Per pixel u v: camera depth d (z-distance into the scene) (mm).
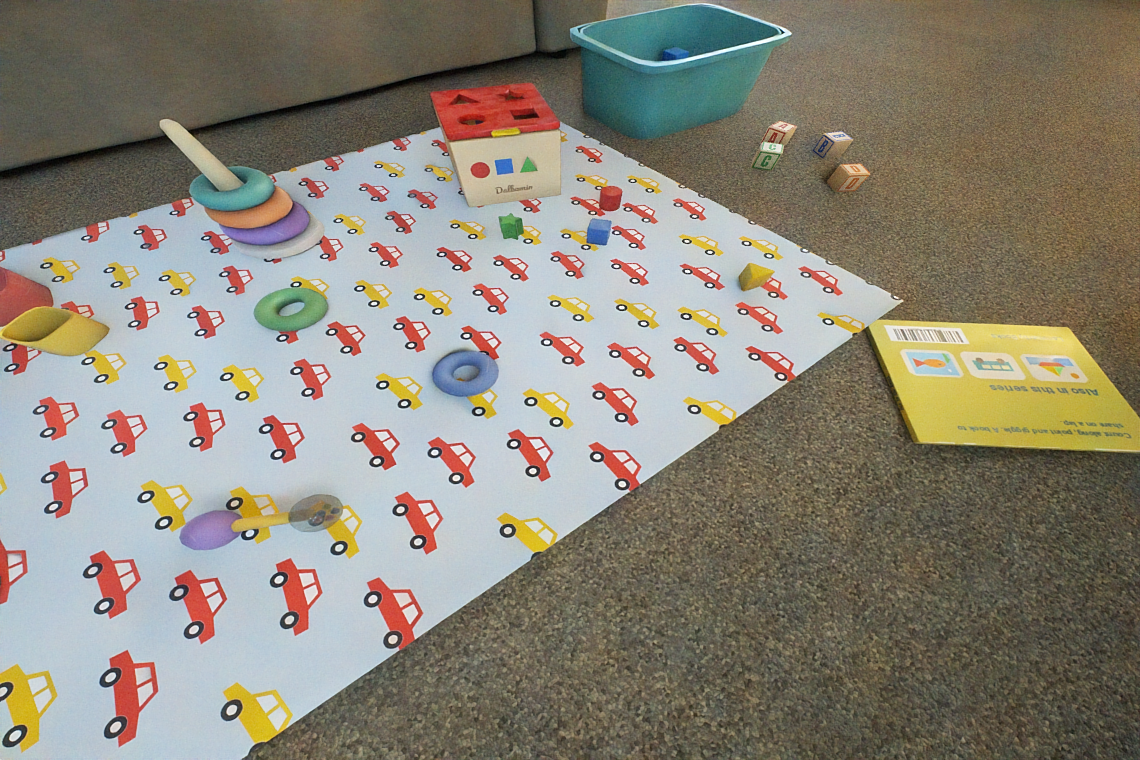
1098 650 333
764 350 487
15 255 559
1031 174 720
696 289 546
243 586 345
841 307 527
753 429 438
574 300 532
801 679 319
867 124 812
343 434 423
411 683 315
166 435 420
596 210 638
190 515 377
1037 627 341
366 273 554
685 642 332
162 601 338
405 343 490
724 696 313
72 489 388
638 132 752
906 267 583
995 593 354
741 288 543
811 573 361
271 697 302
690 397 450
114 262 559
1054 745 300
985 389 462
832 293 541
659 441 420
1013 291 559
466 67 933
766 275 518
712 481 406
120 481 393
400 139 740
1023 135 796
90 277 543
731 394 452
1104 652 332
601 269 565
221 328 498
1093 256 601
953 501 398
